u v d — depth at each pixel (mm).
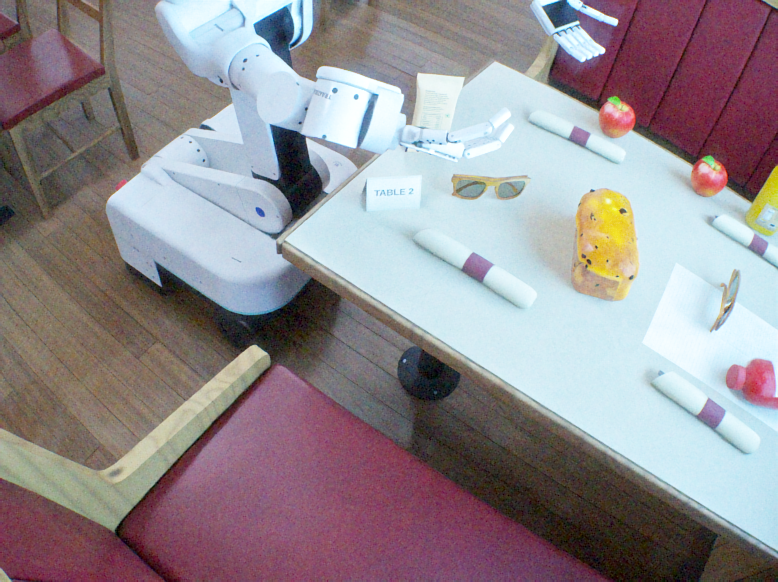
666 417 794
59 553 509
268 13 1040
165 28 879
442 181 1035
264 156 1287
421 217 978
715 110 1504
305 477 995
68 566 496
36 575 418
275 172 1306
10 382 1490
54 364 1546
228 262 1358
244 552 903
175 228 1404
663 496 737
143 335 1640
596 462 1537
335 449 1036
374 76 2496
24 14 1852
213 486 964
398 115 763
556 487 1486
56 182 1967
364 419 1562
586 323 882
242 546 909
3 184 1941
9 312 1626
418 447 1528
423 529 960
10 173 1978
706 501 715
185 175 1456
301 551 914
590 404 798
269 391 1092
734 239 1032
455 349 835
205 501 947
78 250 1796
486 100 1199
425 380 1617
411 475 1023
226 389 1024
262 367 1113
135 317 1673
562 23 1116
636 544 1394
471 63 2645
